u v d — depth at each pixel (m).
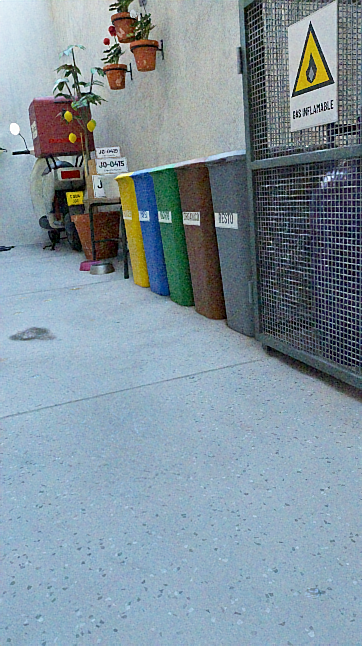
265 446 0.922
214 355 1.437
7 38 5.165
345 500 0.750
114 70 3.253
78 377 1.357
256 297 1.394
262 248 1.362
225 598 0.592
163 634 0.551
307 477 0.816
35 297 2.527
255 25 1.190
